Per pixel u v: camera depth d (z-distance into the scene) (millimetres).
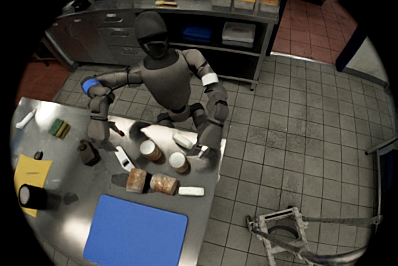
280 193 1526
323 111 1818
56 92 2175
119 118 866
